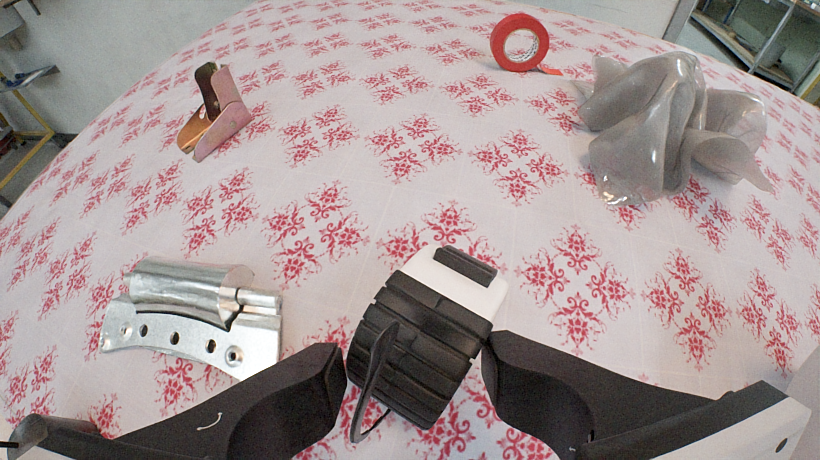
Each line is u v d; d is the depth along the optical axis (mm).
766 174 239
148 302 143
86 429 105
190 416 55
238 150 238
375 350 60
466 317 94
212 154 237
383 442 127
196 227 194
